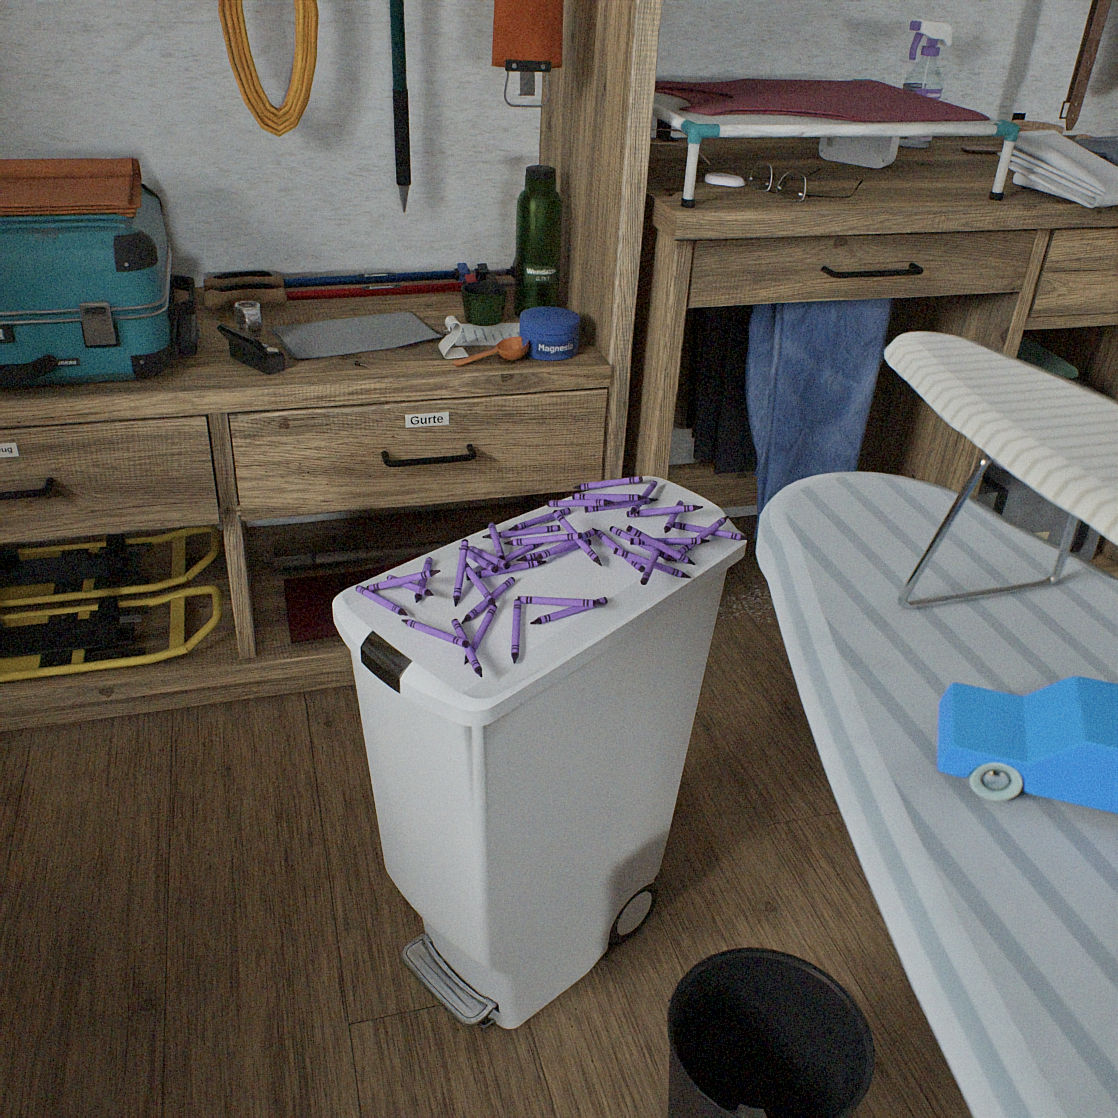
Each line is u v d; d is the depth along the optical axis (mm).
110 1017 1419
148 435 1638
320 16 1854
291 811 1746
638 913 1545
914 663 645
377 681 1151
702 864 1691
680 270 1689
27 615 1964
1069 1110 407
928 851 516
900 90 1949
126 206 1576
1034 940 474
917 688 624
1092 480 547
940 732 564
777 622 2270
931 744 583
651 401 1836
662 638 1257
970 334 2025
